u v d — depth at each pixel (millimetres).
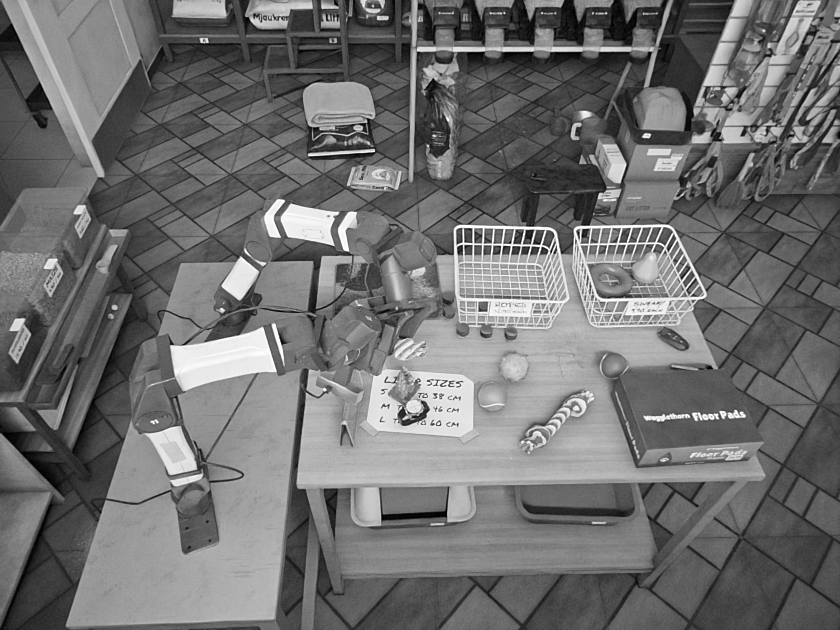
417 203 3129
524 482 1274
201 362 915
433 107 2914
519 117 3703
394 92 3889
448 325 1550
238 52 4235
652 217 3065
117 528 1204
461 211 3090
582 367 1466
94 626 1090
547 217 3066
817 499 2072
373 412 1372
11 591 1751
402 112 3726
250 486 1267
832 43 2492
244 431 1354
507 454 1307
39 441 1983
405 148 3464
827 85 2673
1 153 3384
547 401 1399
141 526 1208
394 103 3797
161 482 1271
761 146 2988
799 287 2753
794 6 2382
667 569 1909
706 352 1501
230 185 3212
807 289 2745
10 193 2069
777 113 2693
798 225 3047
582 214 3085
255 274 1357
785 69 2644
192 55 4197
